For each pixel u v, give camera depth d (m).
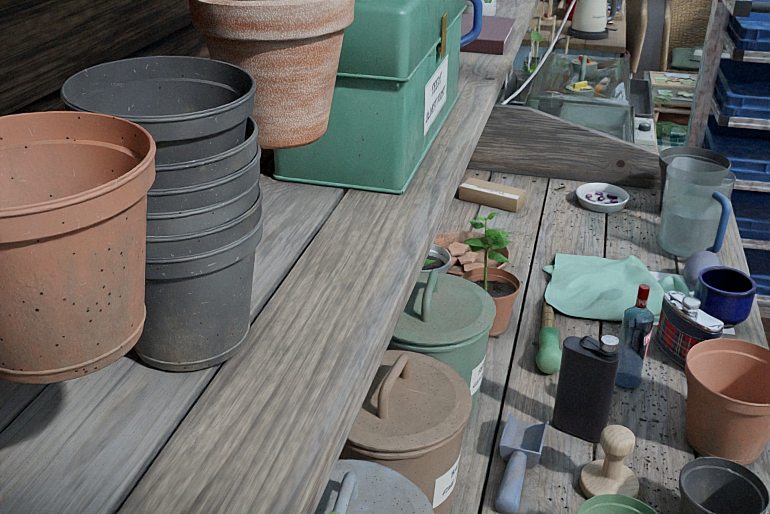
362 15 0.574
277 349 0.457
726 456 0.986
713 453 0.993
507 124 1.719
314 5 0.449
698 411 0.983
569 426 1.038
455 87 0.826
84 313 0.286
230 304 0.424
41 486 0.365
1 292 0.269
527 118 1.701
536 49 2.705
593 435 1.023
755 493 0.870
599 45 3.100
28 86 0.480
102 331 0.296
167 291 0.401
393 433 0.815
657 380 1.143
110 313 0.295
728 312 1.221
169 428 0.402
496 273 1.259
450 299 1.036
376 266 0.540
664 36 4.216
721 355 1.039
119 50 0.567
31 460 0.379
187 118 0.357
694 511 0.847
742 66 2.539
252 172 0.400
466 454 1.011
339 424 0.404
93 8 0.531
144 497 0.360
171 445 0.389
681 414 1.079
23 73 0.474
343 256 0.551
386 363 0.918
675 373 1.157
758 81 2.547
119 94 0.421
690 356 1.019
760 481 0.866
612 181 1.719
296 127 0.495
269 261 0.544
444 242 1.468
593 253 1.462
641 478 0.977
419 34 0.610
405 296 0.526
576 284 1.345
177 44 0.646
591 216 1.592
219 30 0.454
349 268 0.537
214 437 0.394
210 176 0.377
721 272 1.278
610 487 0.940
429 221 0.598
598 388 0.989
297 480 0.370
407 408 0.850
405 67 0.588
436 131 0.749
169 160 0.369
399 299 0.508
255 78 0.471
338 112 0.617
